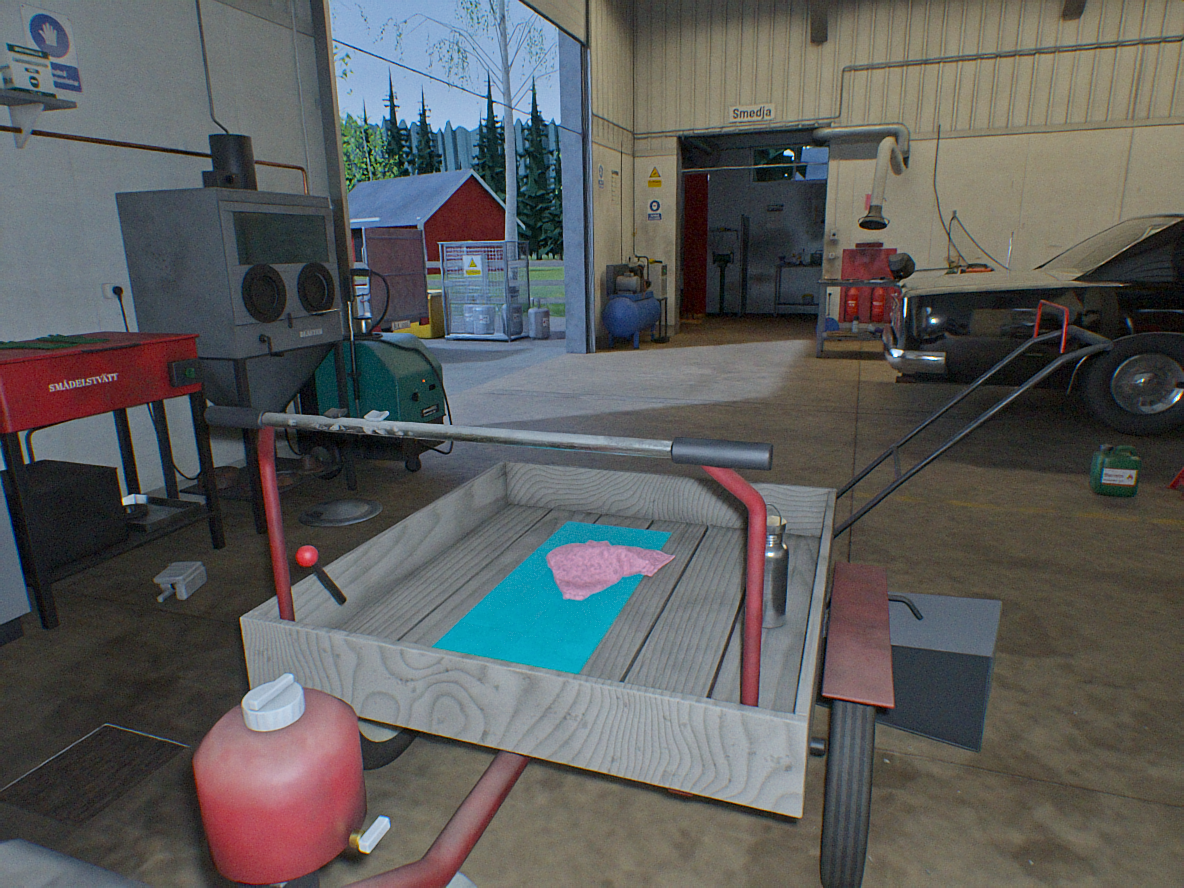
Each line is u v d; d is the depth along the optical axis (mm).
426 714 1204
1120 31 8207
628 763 1092
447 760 1871
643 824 1652
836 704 1326
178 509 3168
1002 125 8800
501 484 2198
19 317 2932
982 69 8733
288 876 684
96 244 3204
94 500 2752
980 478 4021
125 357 2743
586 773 1816
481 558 1850
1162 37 8057
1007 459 4362
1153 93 8240
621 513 2133
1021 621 2503
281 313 3381
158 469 3568
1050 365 2016
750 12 9412
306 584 1428
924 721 1913
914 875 1506
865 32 9042
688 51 9769
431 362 4245
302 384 3756
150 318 3309
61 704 2136
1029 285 4809
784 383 6883
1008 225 9010
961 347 4940
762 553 967
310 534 3394
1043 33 8456
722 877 1510
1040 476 4037
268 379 3484
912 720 1929
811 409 5778
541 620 1533
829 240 9730
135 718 2065
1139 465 3624
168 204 3120
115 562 3122
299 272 3482
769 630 1479
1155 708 2027
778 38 9376
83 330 3177
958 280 5291
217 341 3210
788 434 5029
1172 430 4951
